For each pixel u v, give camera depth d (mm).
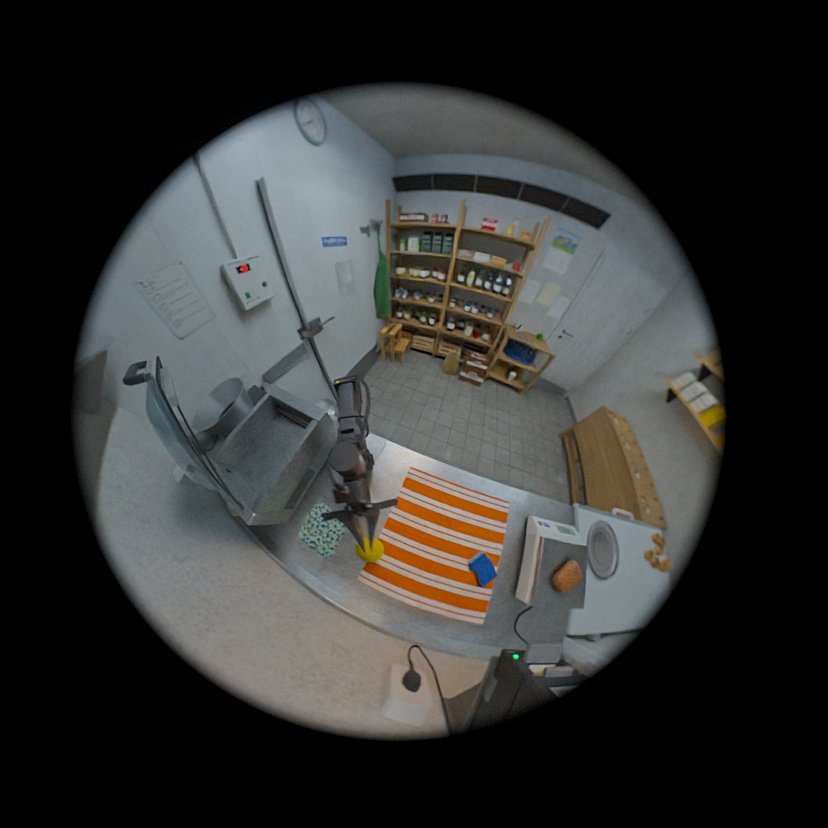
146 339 225
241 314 585
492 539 419
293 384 1159
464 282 1650
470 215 1003
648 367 691
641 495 462
